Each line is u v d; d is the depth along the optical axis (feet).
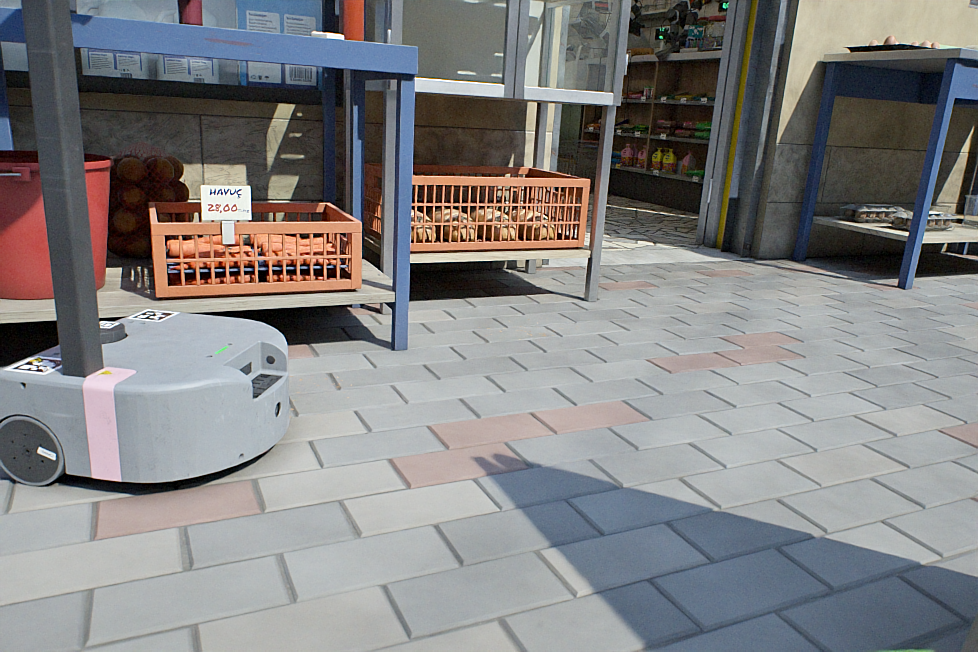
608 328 6.330
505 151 8.016
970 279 9.531
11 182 4.285
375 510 3.294
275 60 4.494
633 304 7.191
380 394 4.599
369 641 2.495
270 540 3.025
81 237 3.060
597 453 3.983
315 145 7.167
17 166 4.250
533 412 4.470
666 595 2.848
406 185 5.099
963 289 8.879
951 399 5.137
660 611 2.739
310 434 3.995
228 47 4.368
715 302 7.474
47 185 2.964
